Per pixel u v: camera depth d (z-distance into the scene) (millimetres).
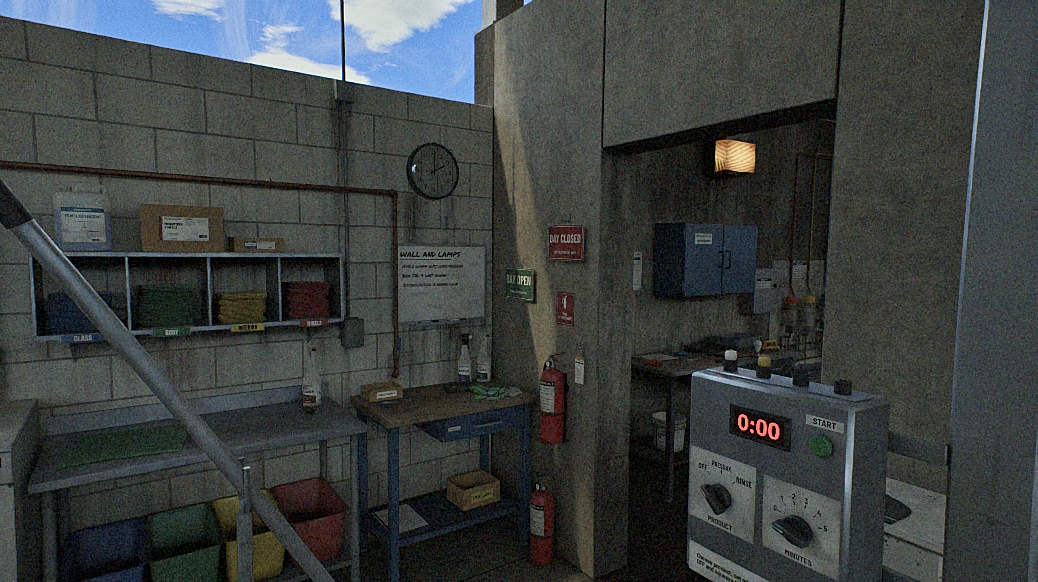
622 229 2897
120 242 2555
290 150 2919
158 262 2638
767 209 5292
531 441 3370
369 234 3181
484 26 3621
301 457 3062
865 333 1823
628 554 3212
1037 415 692
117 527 2558
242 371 2868
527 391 3384
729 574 921
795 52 1976
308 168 2974
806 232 5686
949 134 1627
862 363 1834
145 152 2583
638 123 2576
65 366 2482
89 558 2505
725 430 915
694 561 977
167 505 2732
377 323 3245
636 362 4099
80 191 2467
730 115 2189
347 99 3008
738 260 4607
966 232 741
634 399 4481
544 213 3178
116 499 2619
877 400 801
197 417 823
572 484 3067
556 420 3000
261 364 2915
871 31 1782
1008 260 707
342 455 3187
